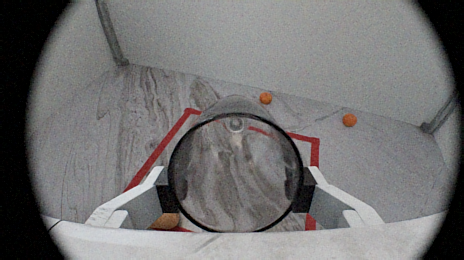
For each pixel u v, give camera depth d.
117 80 1.005
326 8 0.675
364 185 0.647
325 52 0.795
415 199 0.611
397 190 0.636
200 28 0.870
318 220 0.086
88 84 0.971
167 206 0.088
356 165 0.706
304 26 0.746
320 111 0.915
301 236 0.050
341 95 0.915
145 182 0.083
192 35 0.905
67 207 0.522
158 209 0.086
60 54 0.762
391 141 0.805
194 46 0.946
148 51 1.039
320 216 0.084
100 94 0.914
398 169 0.701
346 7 0.651
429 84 0.735
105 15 0.903
